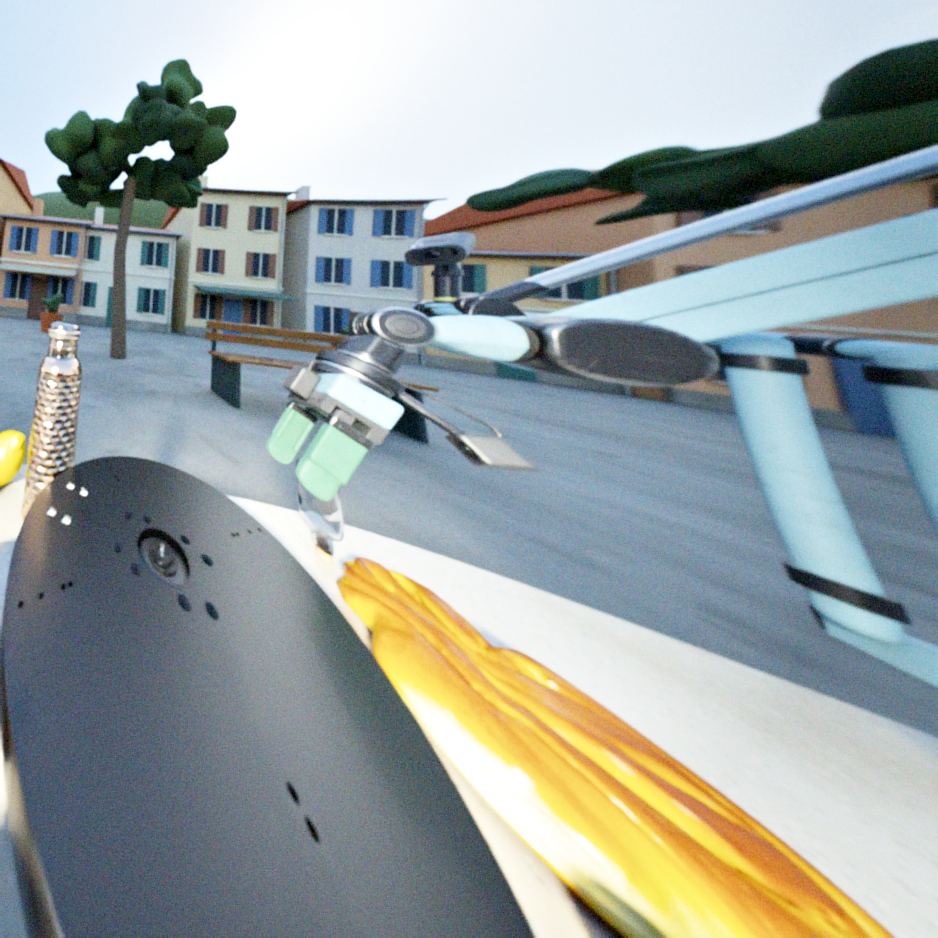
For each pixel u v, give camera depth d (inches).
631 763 9.68
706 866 8.92
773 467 16.14
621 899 8.72
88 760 6.10
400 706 8.04
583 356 11.79
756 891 8.89
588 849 8.86
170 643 7.69
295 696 7.49
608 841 8.87
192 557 9.97
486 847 6.82
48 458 13.48
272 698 7.34
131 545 10.01
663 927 8.63
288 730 7.01
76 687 6.79
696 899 8.74
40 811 5.70
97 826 5.66
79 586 8.54
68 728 6.35
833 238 12.16
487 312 14.17
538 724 9.74
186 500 12.67
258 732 6.84
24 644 7.31
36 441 13.76
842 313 11.98
